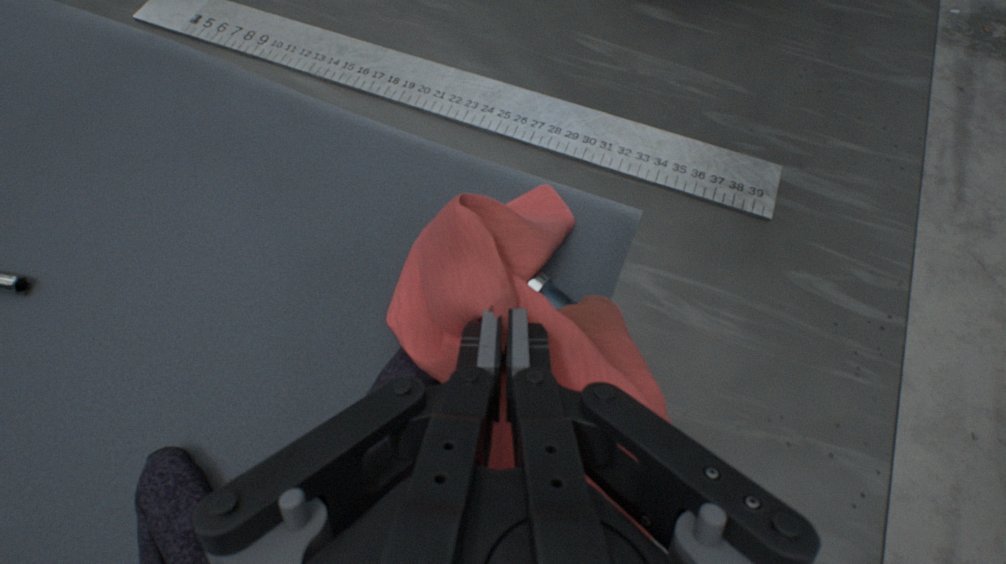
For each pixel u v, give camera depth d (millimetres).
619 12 312
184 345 215
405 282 206
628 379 179
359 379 209
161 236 239
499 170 255
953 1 1672
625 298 228
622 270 234
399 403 126
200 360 212
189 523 171
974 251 1262
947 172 1368
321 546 104
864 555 183
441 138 269
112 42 296
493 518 97
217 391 207
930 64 291
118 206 246
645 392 194
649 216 247
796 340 219
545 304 187
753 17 309
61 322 220
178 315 221
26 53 293
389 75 285
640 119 274
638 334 220
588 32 304
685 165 256
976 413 1089
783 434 202
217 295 225
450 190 250
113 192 250
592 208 245
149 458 186
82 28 302
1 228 241
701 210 248
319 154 260
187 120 270
